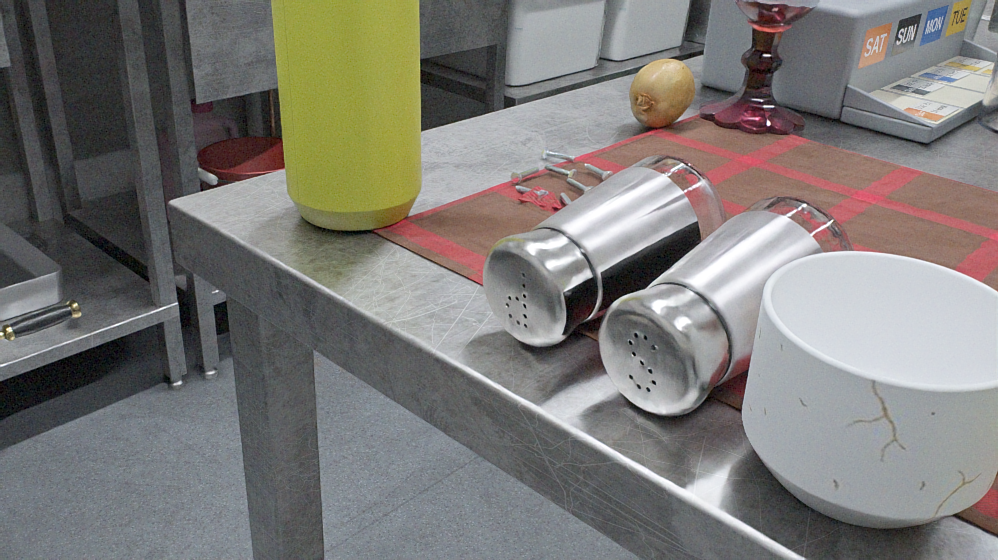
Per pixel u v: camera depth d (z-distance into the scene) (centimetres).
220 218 49.6
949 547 29.7
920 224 53.5
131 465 167.0
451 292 43.5
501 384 36.8
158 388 188.8
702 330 32.8
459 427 39.0
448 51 208.4
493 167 58.7
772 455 30.0
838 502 28.7
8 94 198.8
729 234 37.2
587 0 247.4
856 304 33.9
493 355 38.7
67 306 167.8
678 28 287.2
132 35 155.3
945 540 30.0
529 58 238.8
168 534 152.1
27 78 197.9
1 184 208.3
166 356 184.4
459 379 38.0
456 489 165.6
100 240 207.4
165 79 163.2
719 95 76.7
